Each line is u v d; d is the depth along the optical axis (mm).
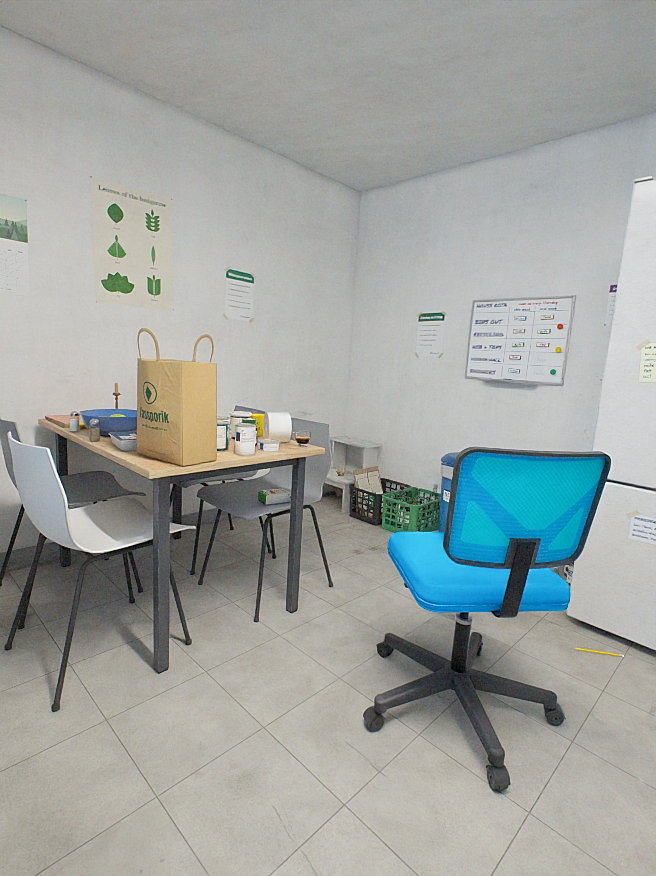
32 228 2113
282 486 2326
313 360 3481
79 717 1389
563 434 2663
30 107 2038
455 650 1502
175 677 1584
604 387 1899
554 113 2320
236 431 1684
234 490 2212
